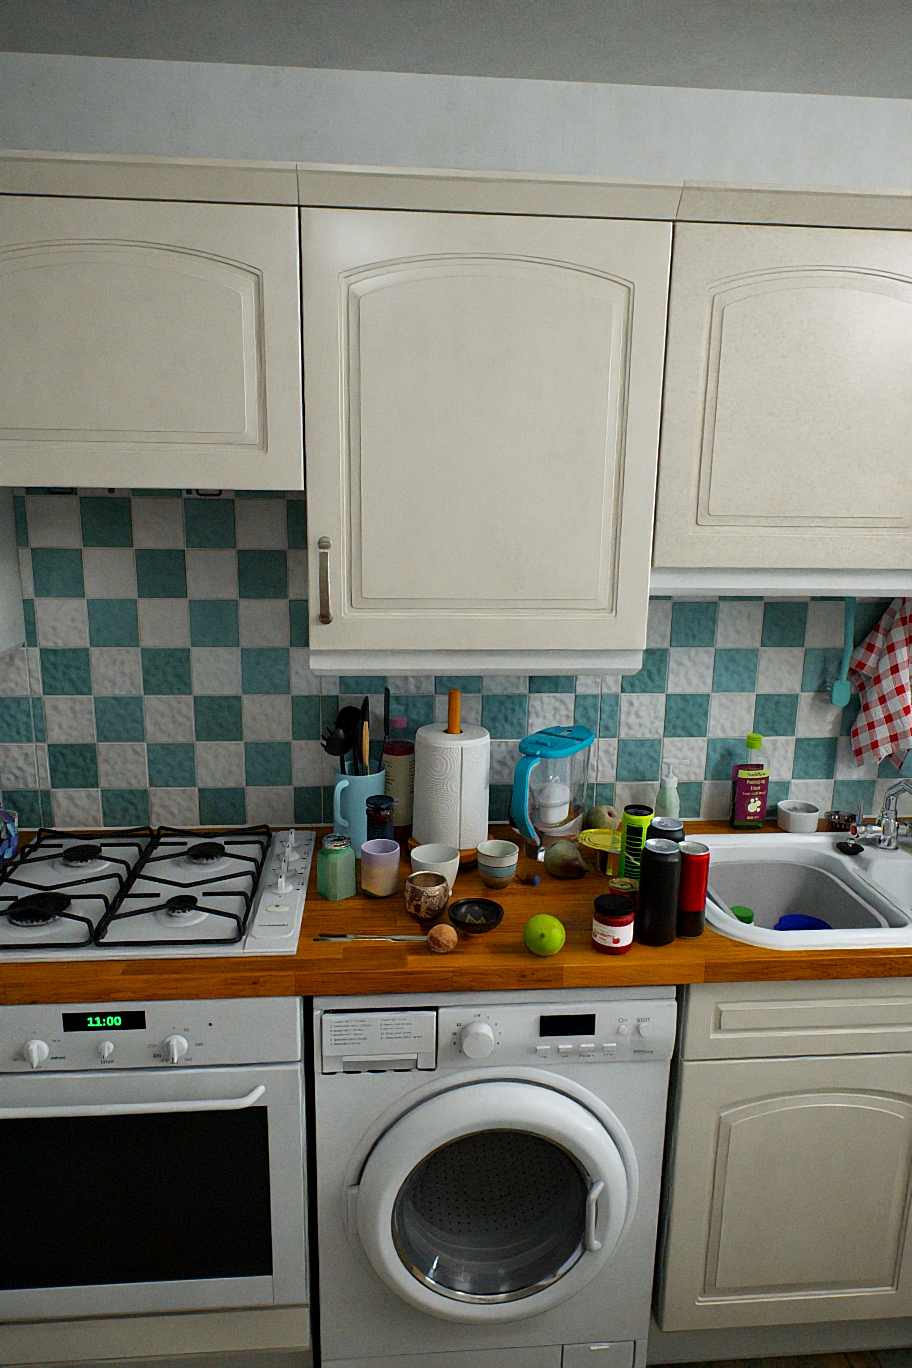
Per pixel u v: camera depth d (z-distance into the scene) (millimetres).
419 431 1512
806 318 1522
